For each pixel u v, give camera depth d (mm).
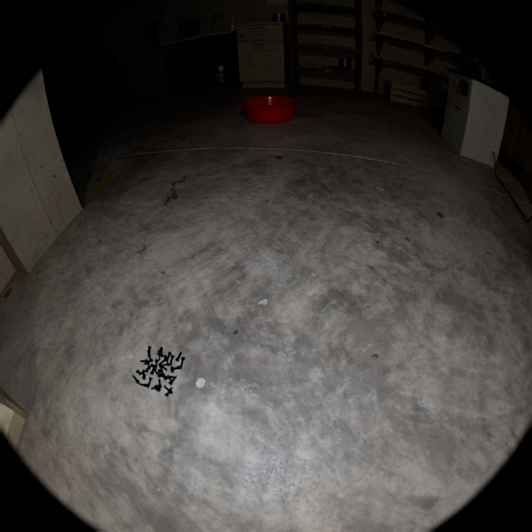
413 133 1600
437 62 2230
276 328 595
